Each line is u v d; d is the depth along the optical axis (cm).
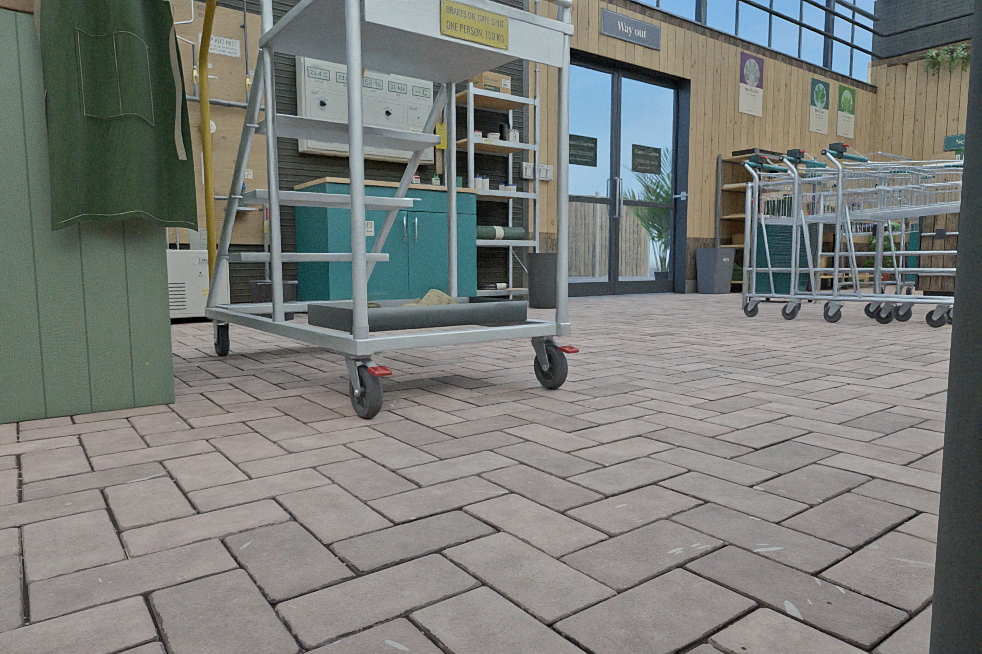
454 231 223.0
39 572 75.7
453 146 220.0
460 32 152.1
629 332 333.1
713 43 737.4
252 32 435.7
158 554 80.1
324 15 158.6
